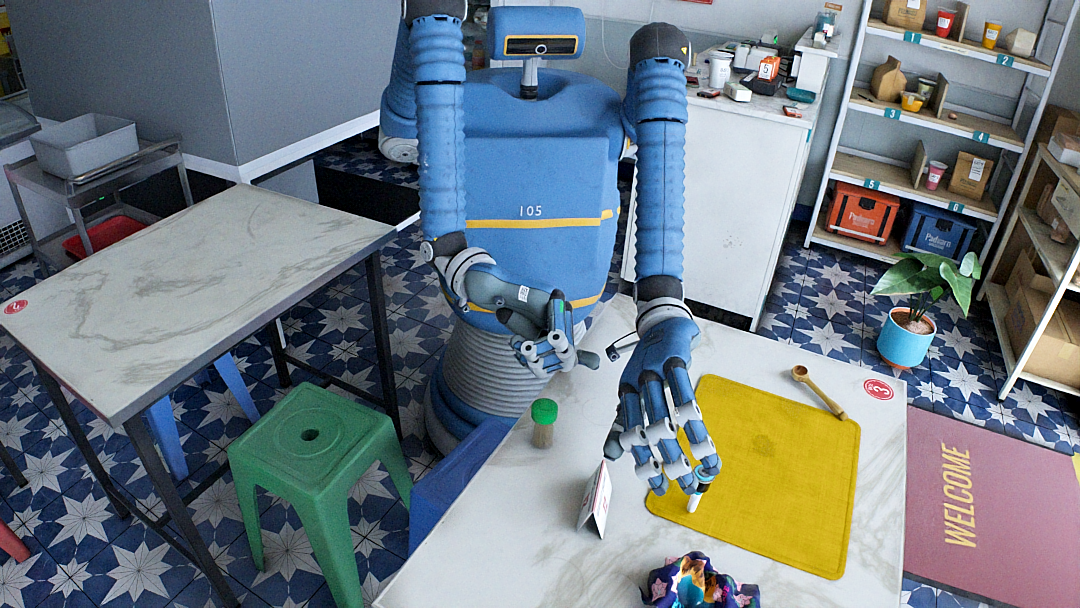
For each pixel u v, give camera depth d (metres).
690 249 2.348
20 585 1.290
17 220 2.632
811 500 0.810
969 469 1.774
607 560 0.734
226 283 1.240
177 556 1.450
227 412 1.925
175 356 1.029
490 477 0.843
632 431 0.735
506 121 1.334
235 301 1.185
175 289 1.213
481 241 1.439
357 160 3.885
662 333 0.854
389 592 0.684
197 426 1.860
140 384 0.960
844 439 0.912
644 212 0.955
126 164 1.742
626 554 0.742
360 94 2.150
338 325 2.364
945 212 2.725
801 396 1.002
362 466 1.260
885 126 2.883
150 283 1.230
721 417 0.953
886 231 2.857
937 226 2.703
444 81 0.936
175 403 1.941
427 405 1.837
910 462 1.812
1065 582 1.380
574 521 0.784
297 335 2.298
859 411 0.971
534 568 0.722
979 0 2.373
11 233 2.621
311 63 1.891
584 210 1.424
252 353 2.192
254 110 1.745
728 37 3.058
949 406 2.047
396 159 1.377
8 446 1.687
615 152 1.403
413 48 0.937
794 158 1.985
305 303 2.484
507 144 1.313
